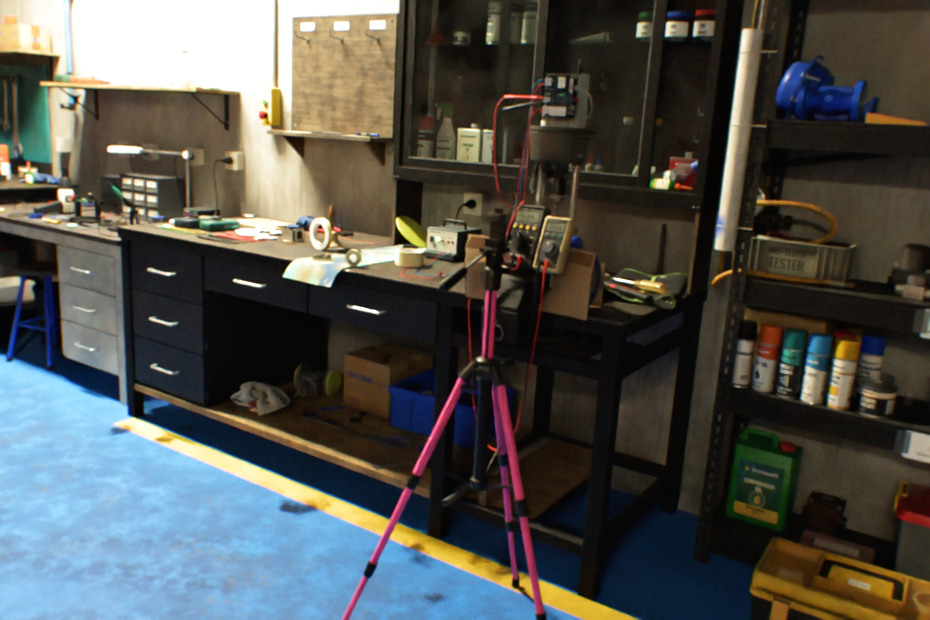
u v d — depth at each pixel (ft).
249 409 10.322
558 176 7.023
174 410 11.636
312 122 11.684
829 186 8.005
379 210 11.310
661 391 9.348
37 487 9.053
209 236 10.322
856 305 7.082
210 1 12.575
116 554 7.786
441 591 7.486
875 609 6.238
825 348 7.338
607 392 7.042
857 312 7.086
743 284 7.597
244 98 12.484
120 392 11.711
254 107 12.391
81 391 12.189
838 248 7.431
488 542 8.428
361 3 10.923
